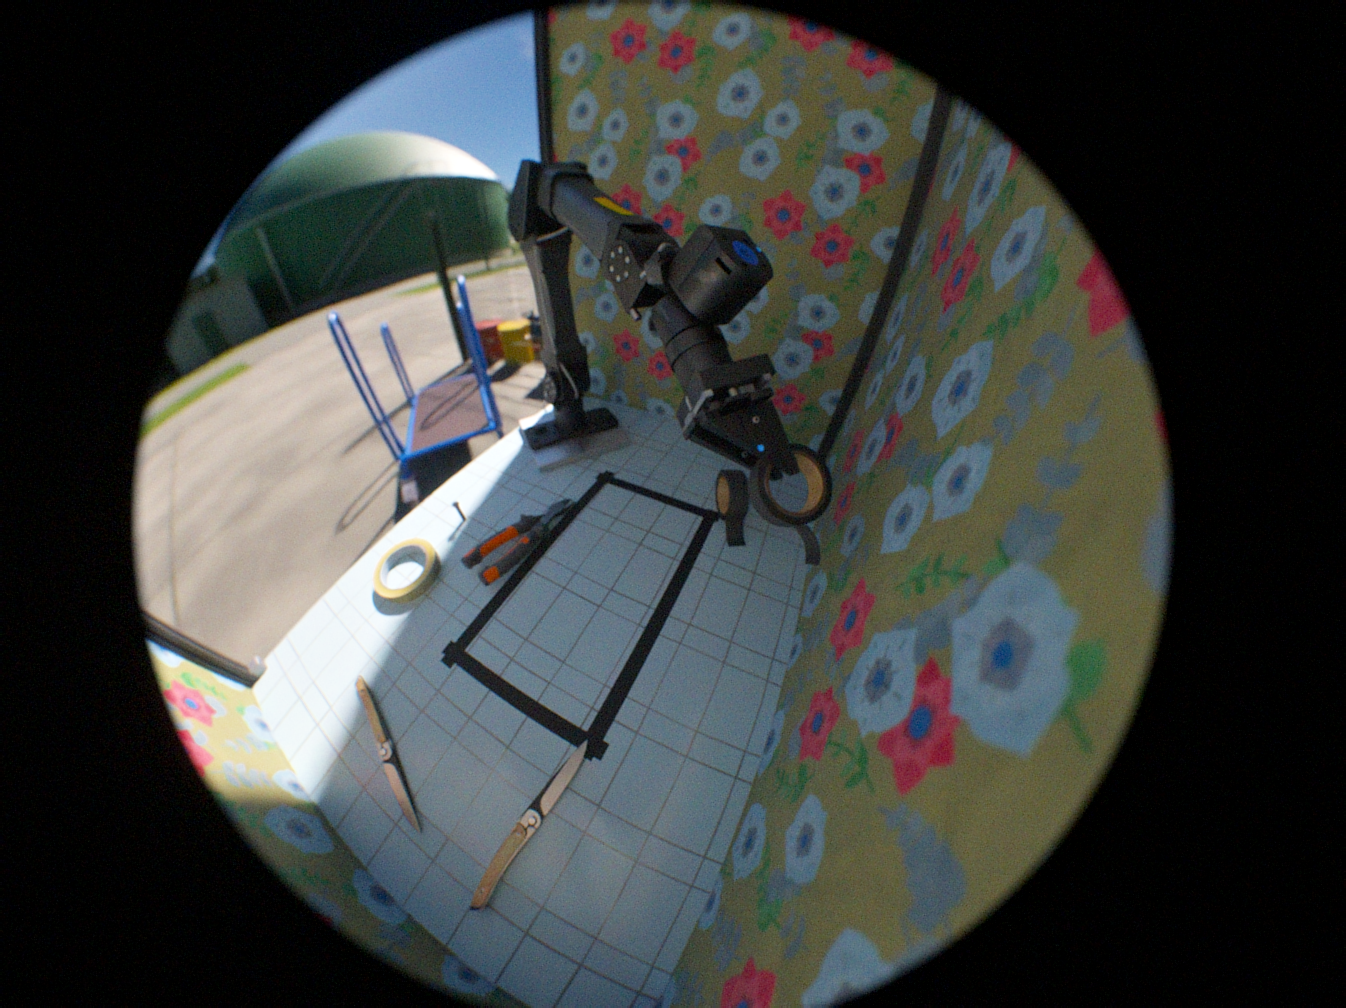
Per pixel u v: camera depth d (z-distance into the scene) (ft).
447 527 1.513
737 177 1.097
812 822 0.451
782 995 0.203
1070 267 0.206
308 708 0.831
